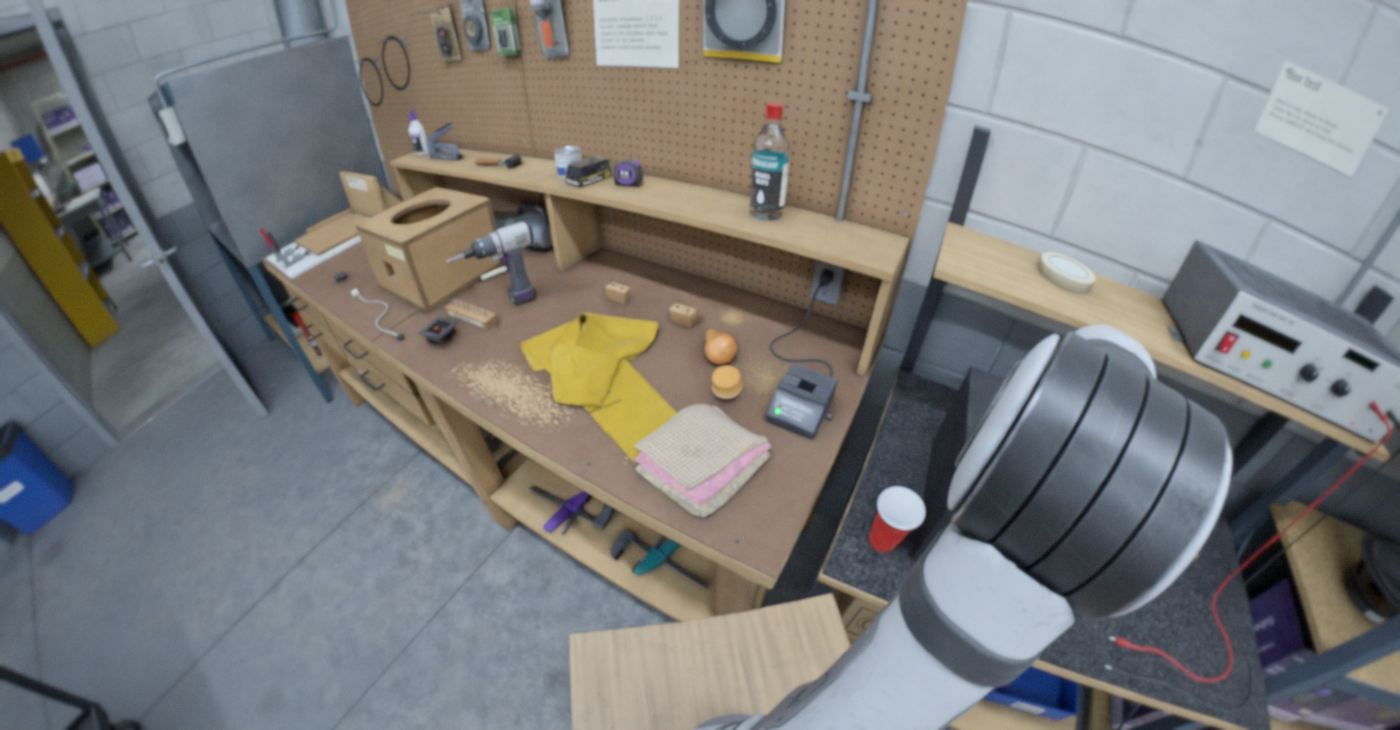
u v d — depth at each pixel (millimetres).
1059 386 101
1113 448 90
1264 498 699
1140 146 627
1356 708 469
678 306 1123
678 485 753
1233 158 538
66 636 880
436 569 1445
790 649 580
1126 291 714
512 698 1154
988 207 851
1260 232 565
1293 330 434
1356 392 402
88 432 1467
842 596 1263
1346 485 631
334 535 1482
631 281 1287
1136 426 90
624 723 498
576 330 1065
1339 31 333
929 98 770
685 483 739
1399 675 342
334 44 1423
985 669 115
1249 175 534
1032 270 737
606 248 1433
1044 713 939
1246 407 726
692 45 923
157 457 1610
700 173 1119
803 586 1489
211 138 1154
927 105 780
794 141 958
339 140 1634
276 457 1723
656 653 572
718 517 745
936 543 154
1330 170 439
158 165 1513
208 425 1816
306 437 1833
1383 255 430
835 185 973
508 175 1220
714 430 834
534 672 1223
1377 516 599
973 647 116
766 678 550
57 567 1054
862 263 853
